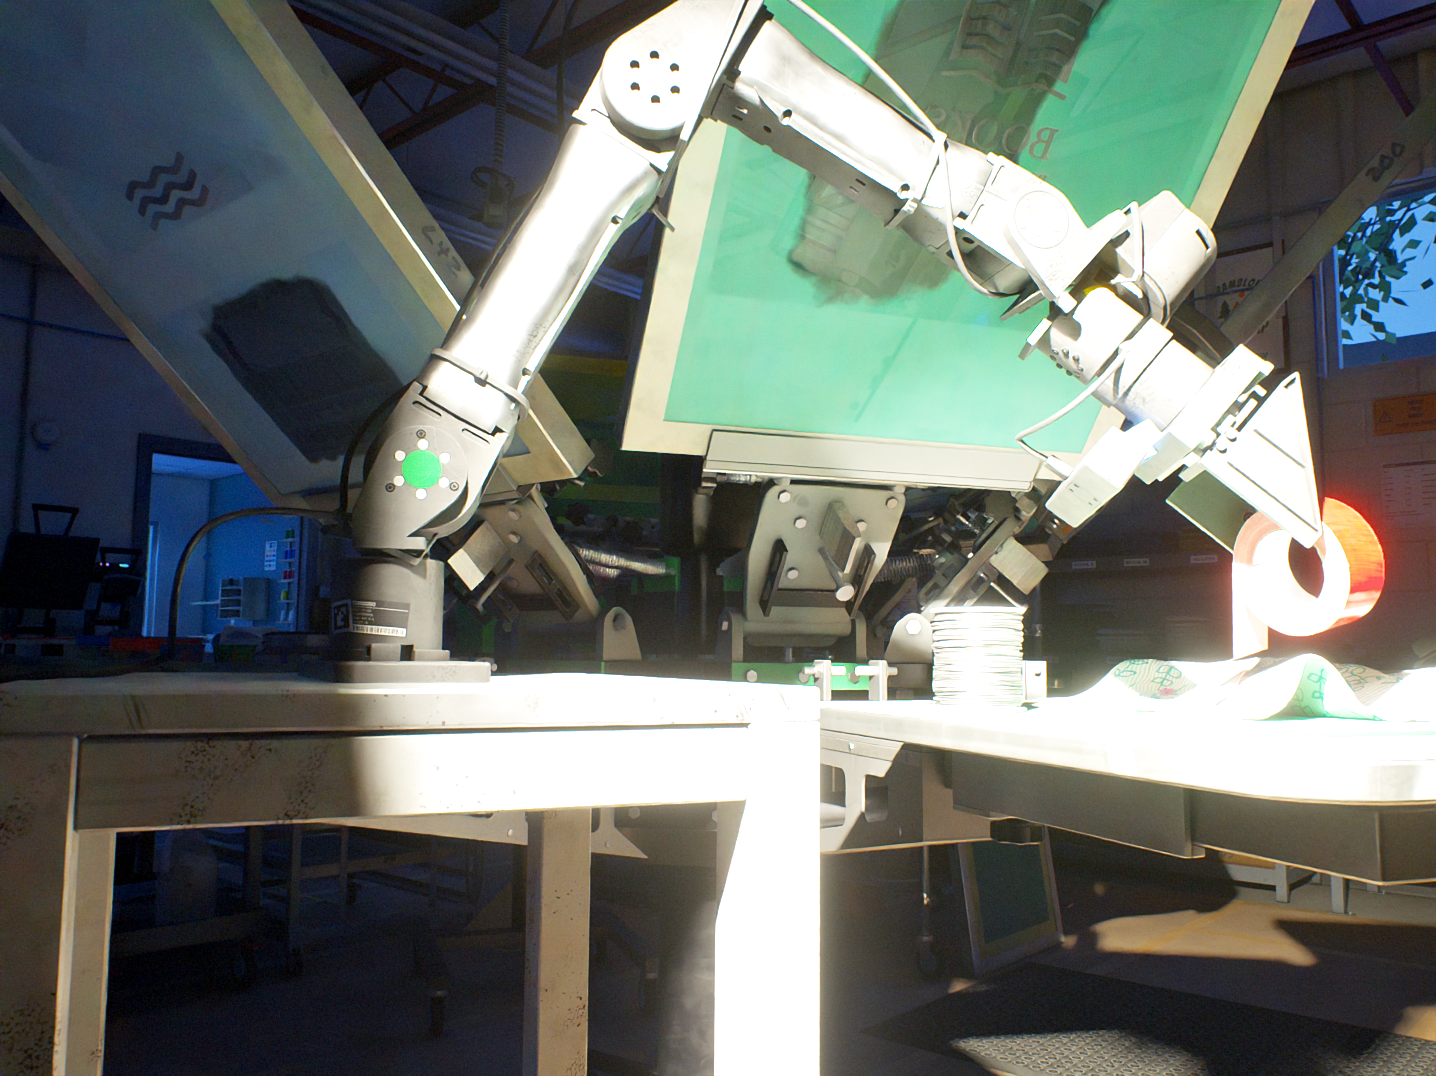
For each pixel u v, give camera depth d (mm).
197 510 12036
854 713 837
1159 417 724
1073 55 1054
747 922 520
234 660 3236
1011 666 759
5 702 403
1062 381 1267
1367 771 458
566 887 820
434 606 632
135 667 575
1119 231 753
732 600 1634
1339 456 4871
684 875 1606
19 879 400
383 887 4567
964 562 1629
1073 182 1129
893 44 1007
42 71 1110
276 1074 2533
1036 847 3759
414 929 3219
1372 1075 2558
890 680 1607
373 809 455
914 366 1207
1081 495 726
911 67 1023
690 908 1641
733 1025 527
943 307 1174
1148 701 816
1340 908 4209
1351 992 3224
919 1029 2852
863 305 1150
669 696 512
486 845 5589
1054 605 5282
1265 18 1080
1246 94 1120
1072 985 3250
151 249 1239
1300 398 676
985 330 1203
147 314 1339
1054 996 3151
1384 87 4872
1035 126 1085
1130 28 1053
